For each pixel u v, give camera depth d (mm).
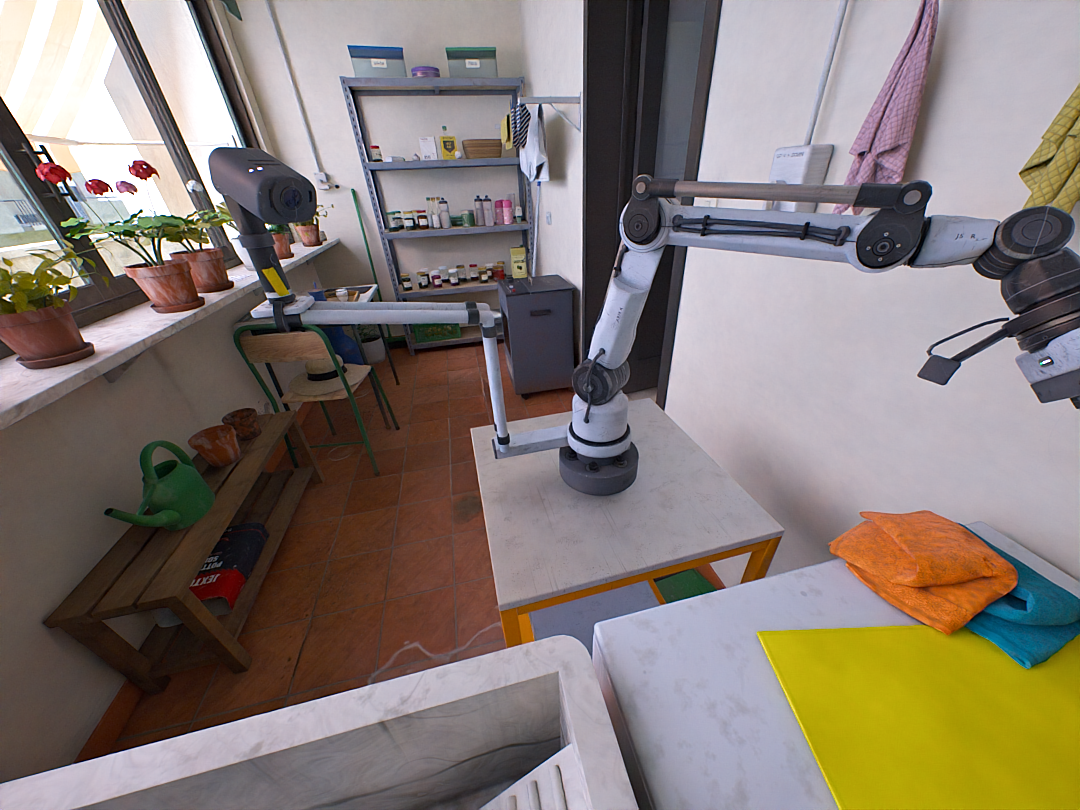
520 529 655
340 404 2729
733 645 424
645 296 558
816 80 736
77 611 967
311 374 1905
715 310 1140
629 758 383
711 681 395
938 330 610
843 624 438
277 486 1812
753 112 891
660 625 446
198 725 1108
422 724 372
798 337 870
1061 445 500
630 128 1887
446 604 1396
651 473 765
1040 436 518
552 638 408
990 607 417
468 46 2763
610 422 663
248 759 332
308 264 3085
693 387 1322
